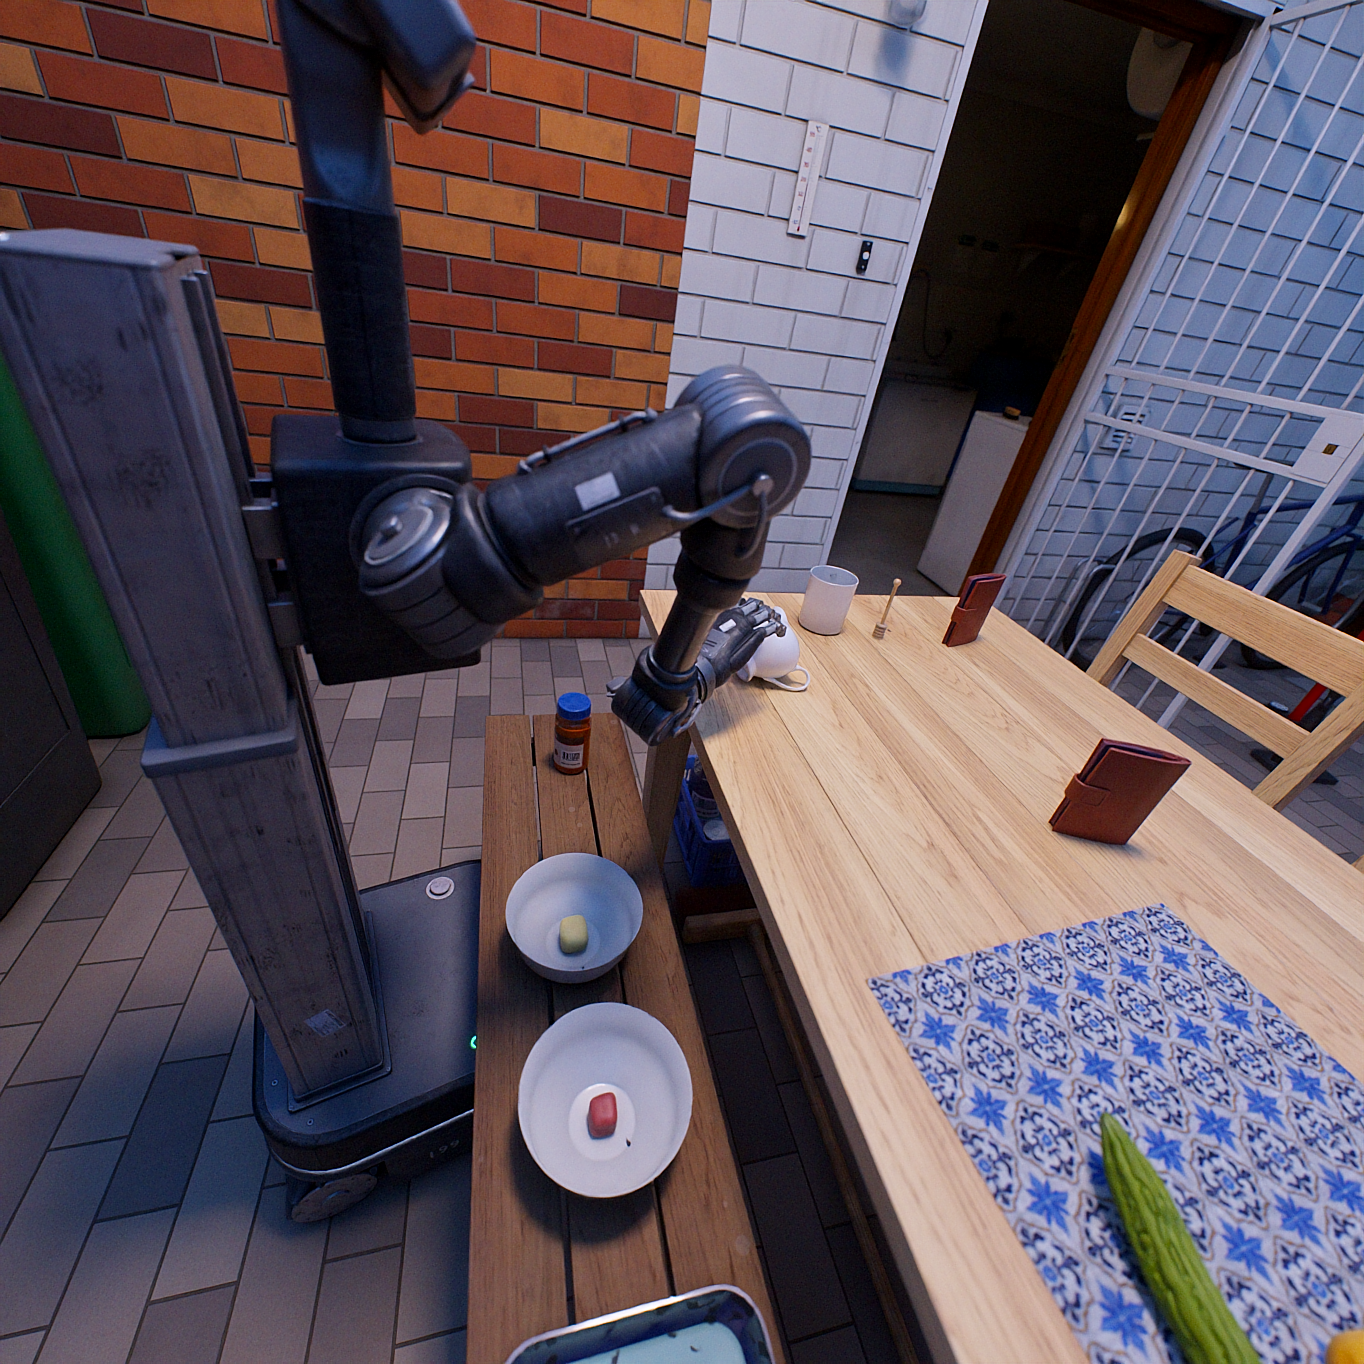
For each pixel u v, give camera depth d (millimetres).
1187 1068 495
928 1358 855
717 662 718
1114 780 659
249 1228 873
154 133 1379
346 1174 815
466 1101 862
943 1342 350
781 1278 905
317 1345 791
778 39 1521
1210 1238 401
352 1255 864
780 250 1779
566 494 422
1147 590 1162
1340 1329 371
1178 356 2251
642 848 948
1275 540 2904
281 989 672
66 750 1341
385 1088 824
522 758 1081
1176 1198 417
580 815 988
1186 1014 536
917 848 661
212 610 449
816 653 997
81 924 1200
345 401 495
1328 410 1592
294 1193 831
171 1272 827
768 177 1674
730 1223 583
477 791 1632
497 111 1482
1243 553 1789
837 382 2029
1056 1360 344
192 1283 822
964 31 1591
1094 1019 520
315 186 422
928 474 4842
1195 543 2409
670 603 1078
